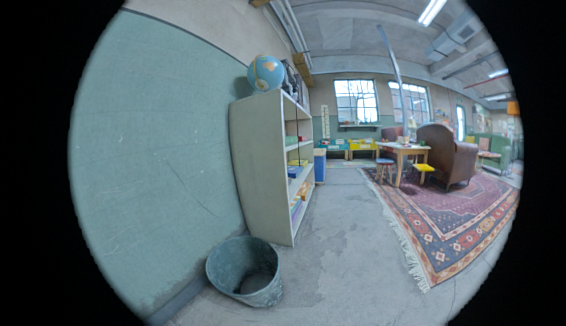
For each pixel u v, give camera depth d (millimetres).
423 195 809
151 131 208
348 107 3156
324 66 2999
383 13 725
